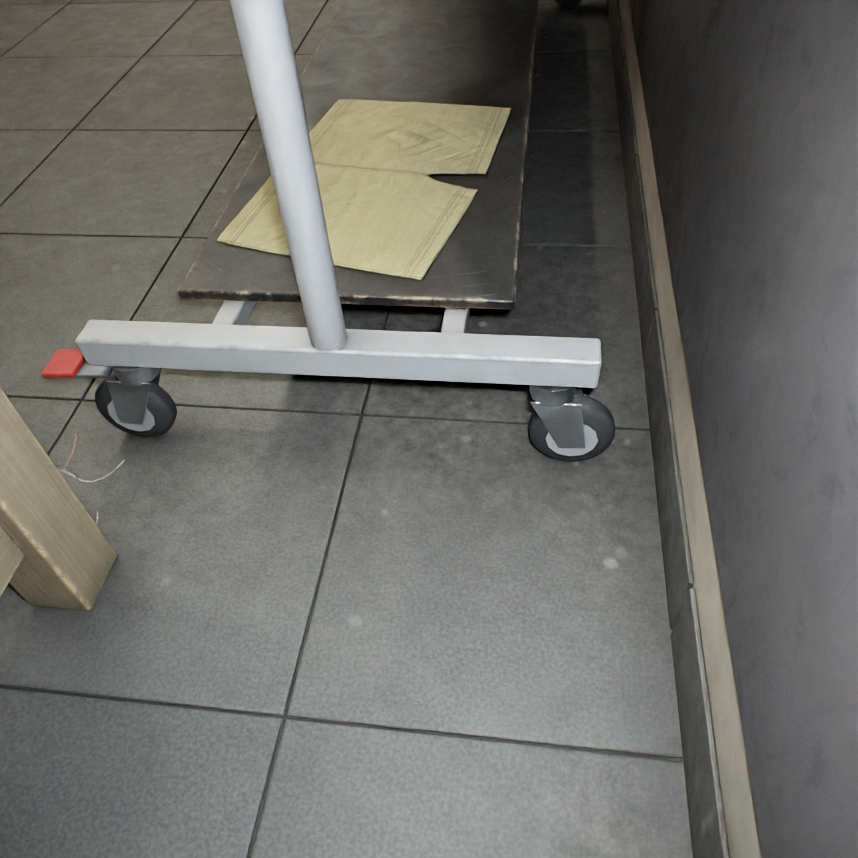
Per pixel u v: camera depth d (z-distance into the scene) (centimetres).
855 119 27.8
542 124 110.8
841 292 28.2
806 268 31.9
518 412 71.1
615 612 56.4
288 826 47.6
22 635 58.0
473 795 48.2
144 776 50.2
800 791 29.5
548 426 62.0
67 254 94.5
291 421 72.1
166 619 58.2
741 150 43.2
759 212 39.0
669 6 71.1
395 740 50.9
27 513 50.7
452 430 70.0
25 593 58.0
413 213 70.3
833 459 28.1
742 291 41.4
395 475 66.7
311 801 48.5
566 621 56.1
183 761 50.8
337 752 50.6
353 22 106.1
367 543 61.9
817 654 28.6
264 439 70.7
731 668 40.6
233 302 64.7
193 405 74.6
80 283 90.0
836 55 29.9
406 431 70.3
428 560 60.5
